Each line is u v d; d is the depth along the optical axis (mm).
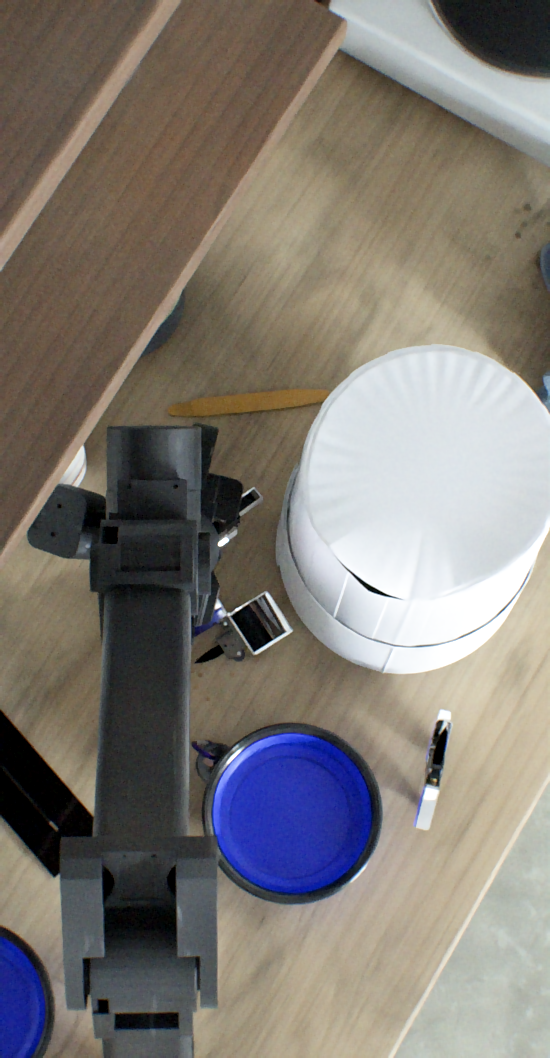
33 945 1518
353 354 1628
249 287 1637
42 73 822
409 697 1568
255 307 1634
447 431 1350
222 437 1609
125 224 1159
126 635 1225
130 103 1175
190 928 1127
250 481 1602
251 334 1629
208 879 1113
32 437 1129
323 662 1572
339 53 1685
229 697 1564
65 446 1129
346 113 1673
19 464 1126
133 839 1119
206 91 1178
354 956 1524
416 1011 1518
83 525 1420
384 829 1546
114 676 1203
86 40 826
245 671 1569
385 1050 1510
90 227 1158
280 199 1655
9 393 1134
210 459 1458
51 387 1136
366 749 1558
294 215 1652
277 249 1645
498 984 2405
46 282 1150
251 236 1647
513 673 1575
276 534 1593
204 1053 1505
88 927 1125
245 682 1567
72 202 1161
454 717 1566
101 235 1157
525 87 1603
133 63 837
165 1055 1212
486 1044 2389
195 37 1186
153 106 1175
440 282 1644
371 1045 1510
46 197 827
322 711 1564
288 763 1552
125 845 1117
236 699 1564
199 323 1629
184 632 1230
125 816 1135
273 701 1564
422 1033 2389
